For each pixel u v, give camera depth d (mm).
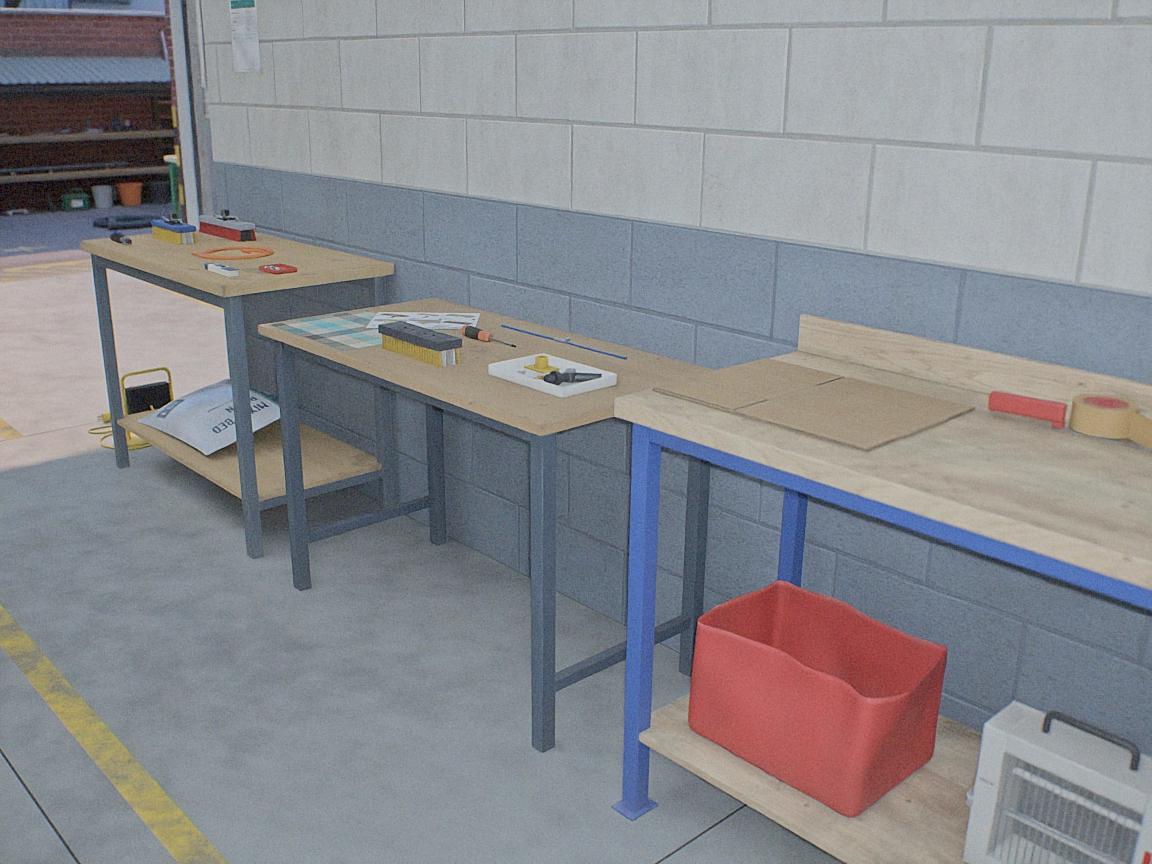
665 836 2230
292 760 2459
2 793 2318
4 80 11115
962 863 1864
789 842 2214
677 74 2534
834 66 2227
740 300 2537
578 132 2813
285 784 2375
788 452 1765
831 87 2242
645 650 2183
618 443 2945
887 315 2259
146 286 7804
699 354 2665
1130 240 1871
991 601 2217
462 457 3499
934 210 2133
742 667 2140
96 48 12395
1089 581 1465
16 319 6752
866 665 2235
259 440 3961
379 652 2927
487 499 3445
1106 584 1448
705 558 2746
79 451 4425
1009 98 1975
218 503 3914
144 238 4041
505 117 3014
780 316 2462
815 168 2312
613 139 2728
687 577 2753
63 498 3938
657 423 1970
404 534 3675
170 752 2478
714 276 2579
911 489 1609
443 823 2260
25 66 11646
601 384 2458
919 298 2196
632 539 2122
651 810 2309
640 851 2185
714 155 2504
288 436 3112
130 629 3023
